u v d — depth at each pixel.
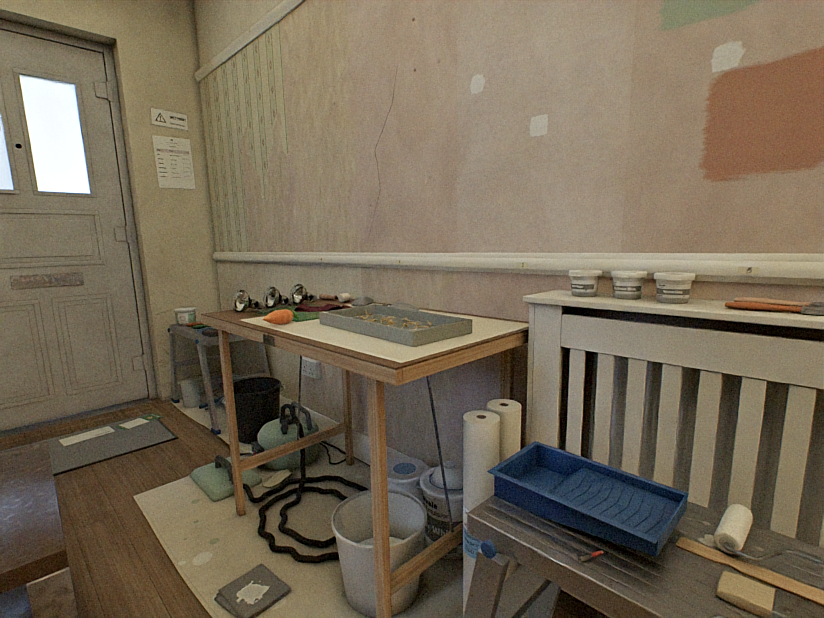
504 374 1.260
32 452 1.150
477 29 1.265
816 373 0.715
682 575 0.605
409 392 1.698
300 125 1.978
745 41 0.849
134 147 2.507
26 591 1.047
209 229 2.844
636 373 0.921
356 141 1.716
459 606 1.168
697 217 0.945
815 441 0.796
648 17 0.959
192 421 2.451
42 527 0.839
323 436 1.805
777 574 0.598
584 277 1.022
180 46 2.613
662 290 0.909
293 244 2.165
